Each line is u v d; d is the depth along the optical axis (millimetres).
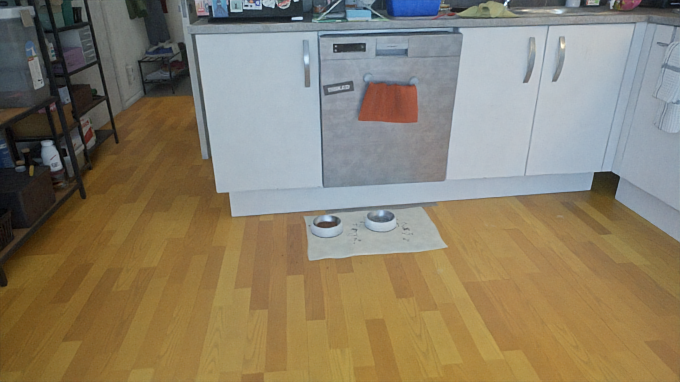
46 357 1463
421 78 2007
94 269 1905
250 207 2294
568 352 1449
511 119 2182
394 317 1610
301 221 2254
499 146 2234
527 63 2079
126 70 4351
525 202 2406
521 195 2482
